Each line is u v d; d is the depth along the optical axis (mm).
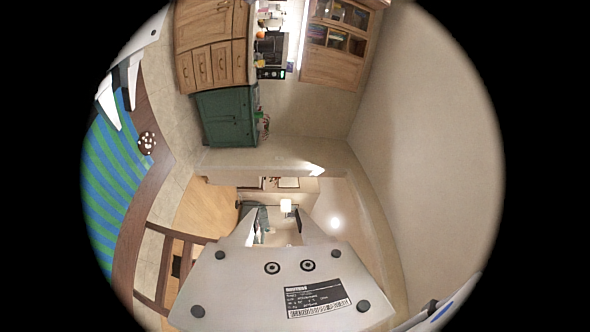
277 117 1867
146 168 235
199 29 424
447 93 377
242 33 579
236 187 3429
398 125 1037
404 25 373
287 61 1037
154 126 247
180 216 1108
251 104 1285
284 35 724
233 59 751
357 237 1771
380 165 1388
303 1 562
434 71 404
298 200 3987
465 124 301
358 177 1623
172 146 980
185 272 315
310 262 57
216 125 1430
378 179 1425
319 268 54
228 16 414
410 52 541
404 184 1008
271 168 1552
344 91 1565
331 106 1760
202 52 617
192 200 1394
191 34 431
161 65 477
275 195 3687
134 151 179
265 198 3782
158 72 487
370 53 1061
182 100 982
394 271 810
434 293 326
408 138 928
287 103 1705
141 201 209
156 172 283
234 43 637
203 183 1705
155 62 391
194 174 1454
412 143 885
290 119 1910
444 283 288
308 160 1735
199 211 1548
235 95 1186
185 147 1219
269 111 1779
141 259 415
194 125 1343
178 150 1091
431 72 440
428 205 700
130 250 123
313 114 1861
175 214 1022
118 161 123
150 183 254
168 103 778
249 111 1362
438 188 612
